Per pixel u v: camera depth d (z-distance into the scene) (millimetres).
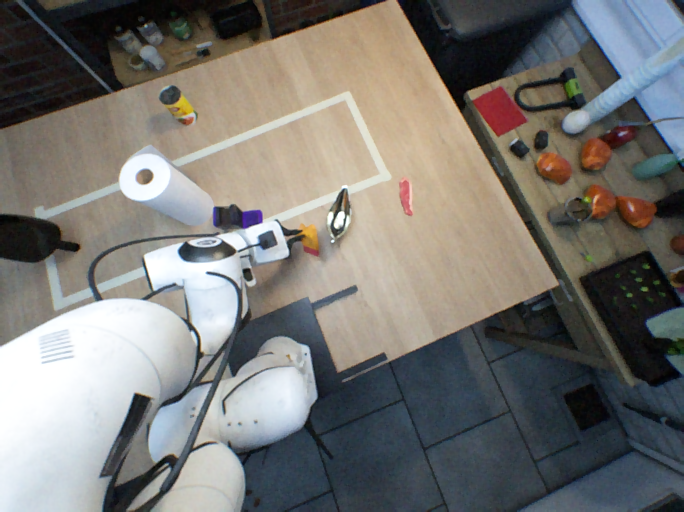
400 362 1630
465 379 1612
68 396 142
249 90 945
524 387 1605
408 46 984
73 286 810
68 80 1591
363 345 778
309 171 886
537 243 1009
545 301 1412
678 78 914
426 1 1004
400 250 834
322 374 738
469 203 865
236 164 890
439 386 1604
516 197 1026
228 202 863
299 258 828
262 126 918
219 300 411
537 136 991
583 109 1018
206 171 884
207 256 395
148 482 255
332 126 919
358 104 936
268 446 392
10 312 794
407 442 1545
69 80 1593
